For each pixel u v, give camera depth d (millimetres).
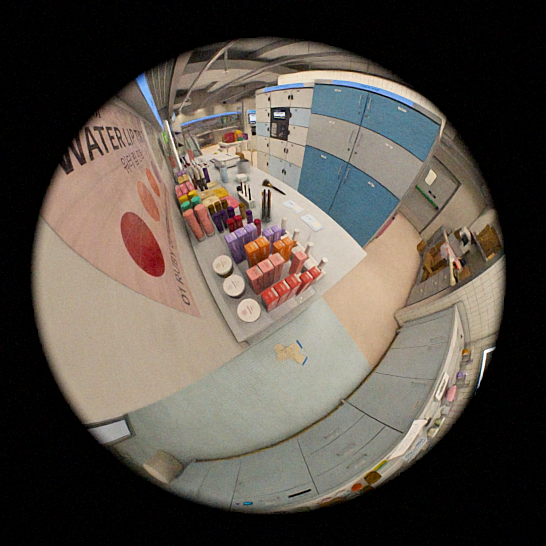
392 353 853
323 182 1347
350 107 388
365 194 987
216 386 932
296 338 1160
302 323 1221
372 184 850
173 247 167
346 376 968
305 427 733
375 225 1083
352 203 1193
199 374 69
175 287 117
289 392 932
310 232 521
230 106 3117
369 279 1430
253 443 633
